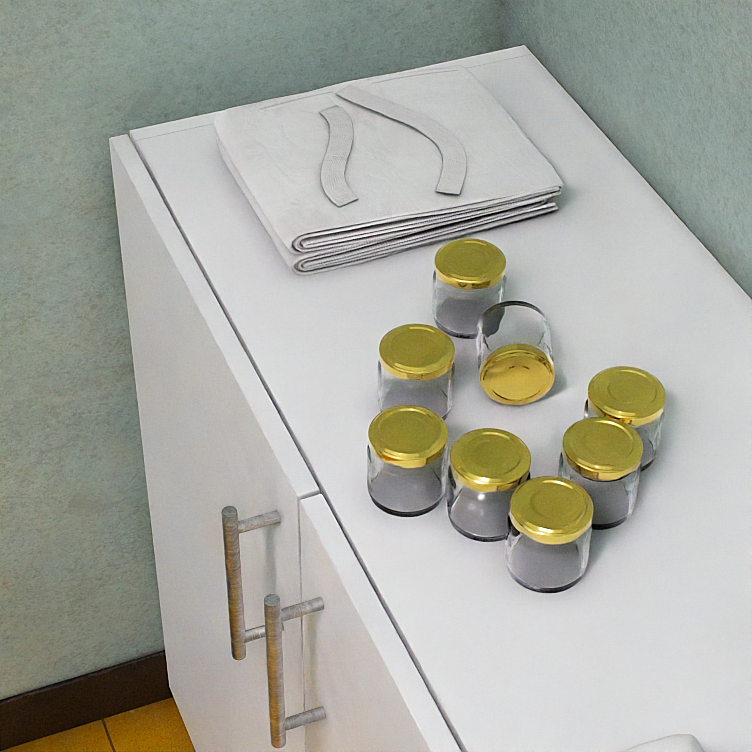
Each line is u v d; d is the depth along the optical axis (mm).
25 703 2120
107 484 1951
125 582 2063
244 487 1430
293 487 1275
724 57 1383
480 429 1231
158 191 1552
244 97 1695
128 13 1588
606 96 1591
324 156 1506
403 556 1223
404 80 1590
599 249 1482
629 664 1154
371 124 1537
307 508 1259
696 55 1423
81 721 2182
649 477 1282
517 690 1138
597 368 1370
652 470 1288
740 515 1255
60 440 1883
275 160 1503
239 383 1357
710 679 1146
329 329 1402
